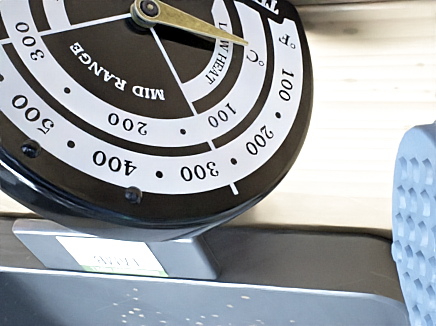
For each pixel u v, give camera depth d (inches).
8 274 14.43
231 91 6.52
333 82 8.24
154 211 5.70
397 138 8.83
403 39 7.49
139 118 5.95
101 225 5.61
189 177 5.97
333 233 10.77
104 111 5.81
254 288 10.43
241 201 6.13
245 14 6.95
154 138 5.94
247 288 10.47
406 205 3.74
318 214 10.63
